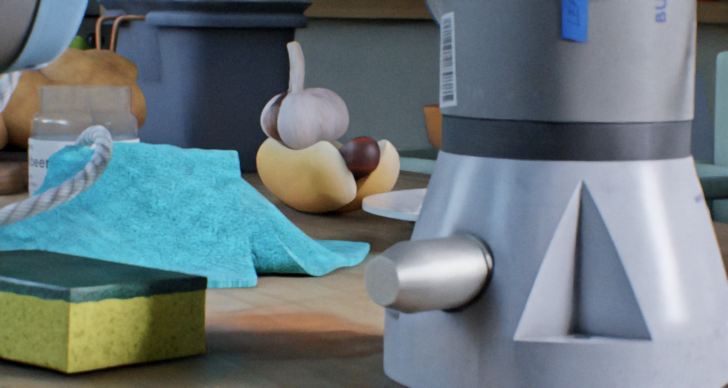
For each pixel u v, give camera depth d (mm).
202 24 1446
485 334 611
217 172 938
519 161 621
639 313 609
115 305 656
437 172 652
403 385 645
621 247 612
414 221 1002
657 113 623
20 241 861
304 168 1145
